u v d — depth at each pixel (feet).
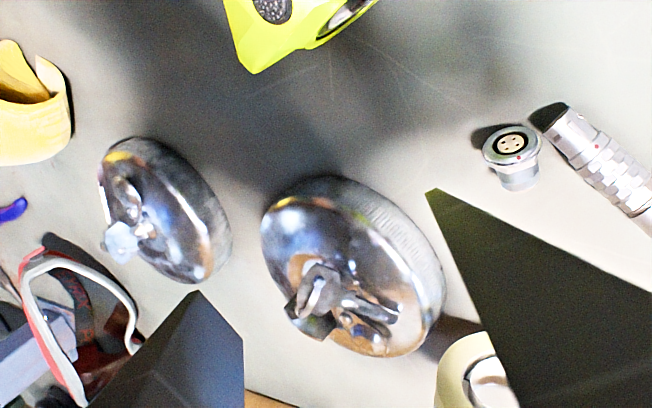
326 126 0.918
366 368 1.217
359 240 0.894
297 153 0.990
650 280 0.739
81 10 1.125
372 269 0.902
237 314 1.415
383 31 0.769
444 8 0.704
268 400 1.541
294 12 0.541
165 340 0.221
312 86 0.891
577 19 0.626
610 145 0.645
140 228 1.251
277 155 1.022
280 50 0.606
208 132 1.100
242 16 0.597
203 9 0.937
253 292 1.317
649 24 0.590
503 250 0.169
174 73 1.065
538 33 0.657
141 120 1.208
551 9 0.635
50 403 2.799
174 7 0.973
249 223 1.181
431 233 0.911
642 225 0.654
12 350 2.044
